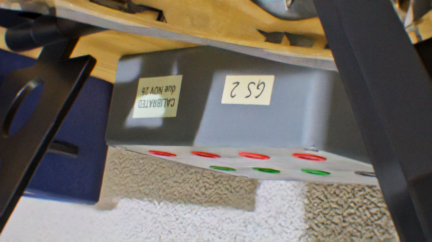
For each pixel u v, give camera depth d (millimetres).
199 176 726
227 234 687
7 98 390
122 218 787
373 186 596
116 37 415
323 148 345
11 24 402
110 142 444
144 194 772
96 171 528
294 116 350
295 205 643
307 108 346
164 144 411
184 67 410
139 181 781
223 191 701
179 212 733
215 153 425
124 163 803
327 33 85
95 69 503
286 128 351
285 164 412
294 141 347
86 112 522
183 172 741
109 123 447
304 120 345
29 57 496
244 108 373
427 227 66
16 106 383
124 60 449
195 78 402
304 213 635
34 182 496
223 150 397
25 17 385
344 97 351
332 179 447
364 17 82
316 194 631
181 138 400
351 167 385
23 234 902
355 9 84
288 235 642
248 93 372
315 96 345
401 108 70
